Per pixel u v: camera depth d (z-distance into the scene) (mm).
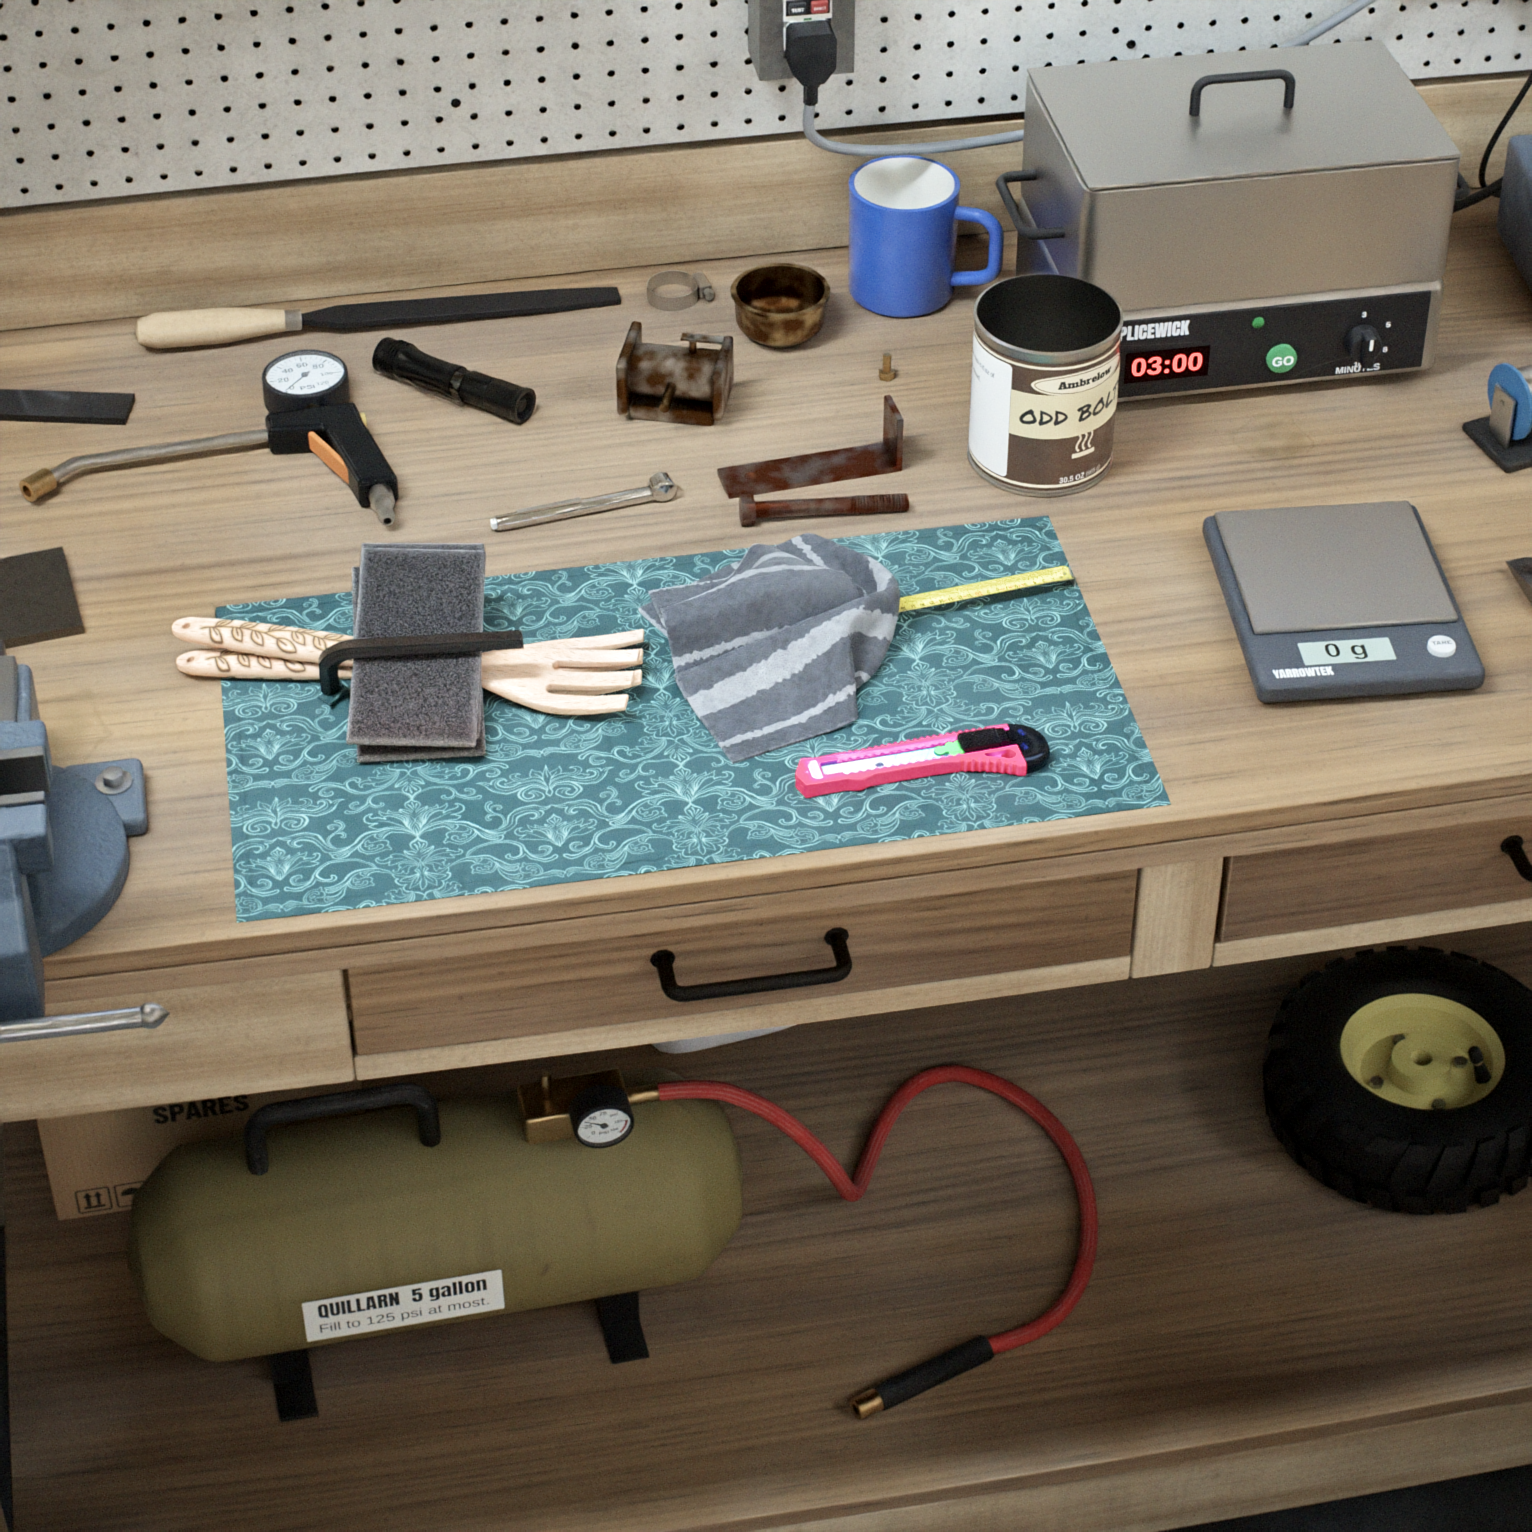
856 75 2447
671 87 2422
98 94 2331
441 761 2044
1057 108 2330
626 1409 2492
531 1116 2441
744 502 2238
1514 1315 2572
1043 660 2133
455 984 2026
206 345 2421
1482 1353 2540
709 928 2040
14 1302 2562
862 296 2460
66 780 1995
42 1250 2607
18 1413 2472
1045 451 2255
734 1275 2603
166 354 2411
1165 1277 2605
